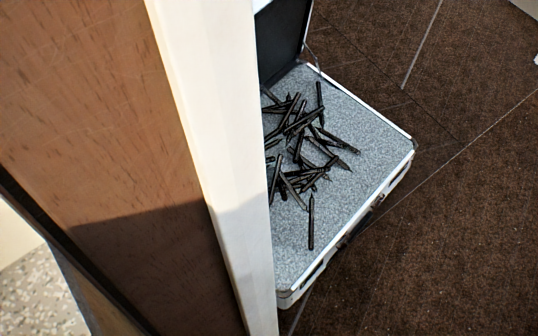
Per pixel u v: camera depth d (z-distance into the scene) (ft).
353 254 3.981
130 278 1.510
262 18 3.441
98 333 1.060
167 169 1.252
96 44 0.859
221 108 1.125
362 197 3.802
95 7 0.809
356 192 3.826
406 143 4.073
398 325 3.680
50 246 1.105
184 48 0.919
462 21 5.439
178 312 1.961
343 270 3.909
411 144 4.072
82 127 0.967
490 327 3.672
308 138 4.008
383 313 3.727
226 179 1.362
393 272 3.900
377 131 4.139
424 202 4.234
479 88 4.920
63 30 0.799
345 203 3.774
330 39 5.290
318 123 4.183
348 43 5.257
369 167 3.948
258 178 1.544
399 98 4.852
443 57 5.147
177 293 1.827
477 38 5.297
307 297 3.793
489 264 3.935
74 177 1.047
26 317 1.004
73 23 0.802
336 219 3.703
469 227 4.108
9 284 1.041
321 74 4.429
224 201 1.443
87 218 1.171
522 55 5.162
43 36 0.783
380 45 5.241
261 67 4.012
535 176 4.373
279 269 3.492
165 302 1.809
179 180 1.323
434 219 4.148
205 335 2.399
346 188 3.845
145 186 1.239
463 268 3.917
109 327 1.229
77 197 1.096
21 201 1.001
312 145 4.062
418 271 3.904
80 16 0.802
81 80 0.889
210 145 1.196
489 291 3.818
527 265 3.930
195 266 1.770
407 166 4.213
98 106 0.958
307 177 3.832
